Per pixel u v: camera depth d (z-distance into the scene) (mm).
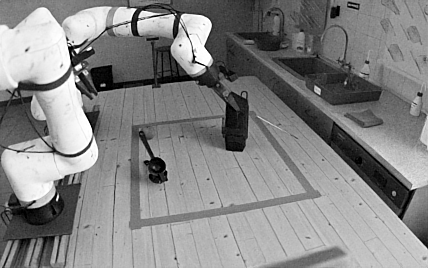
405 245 818
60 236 777
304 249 827
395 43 1712
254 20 4231
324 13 2444
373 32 1921
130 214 931
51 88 525
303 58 2483
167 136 1377
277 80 2216
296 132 1432
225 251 820
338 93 1583
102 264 749
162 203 986
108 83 3914
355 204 992
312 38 2759
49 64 479
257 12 4064
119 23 970
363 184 1088
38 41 446
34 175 724
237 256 805
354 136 1359
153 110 1623
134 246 818
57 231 779
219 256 804
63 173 782
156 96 1800
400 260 770
